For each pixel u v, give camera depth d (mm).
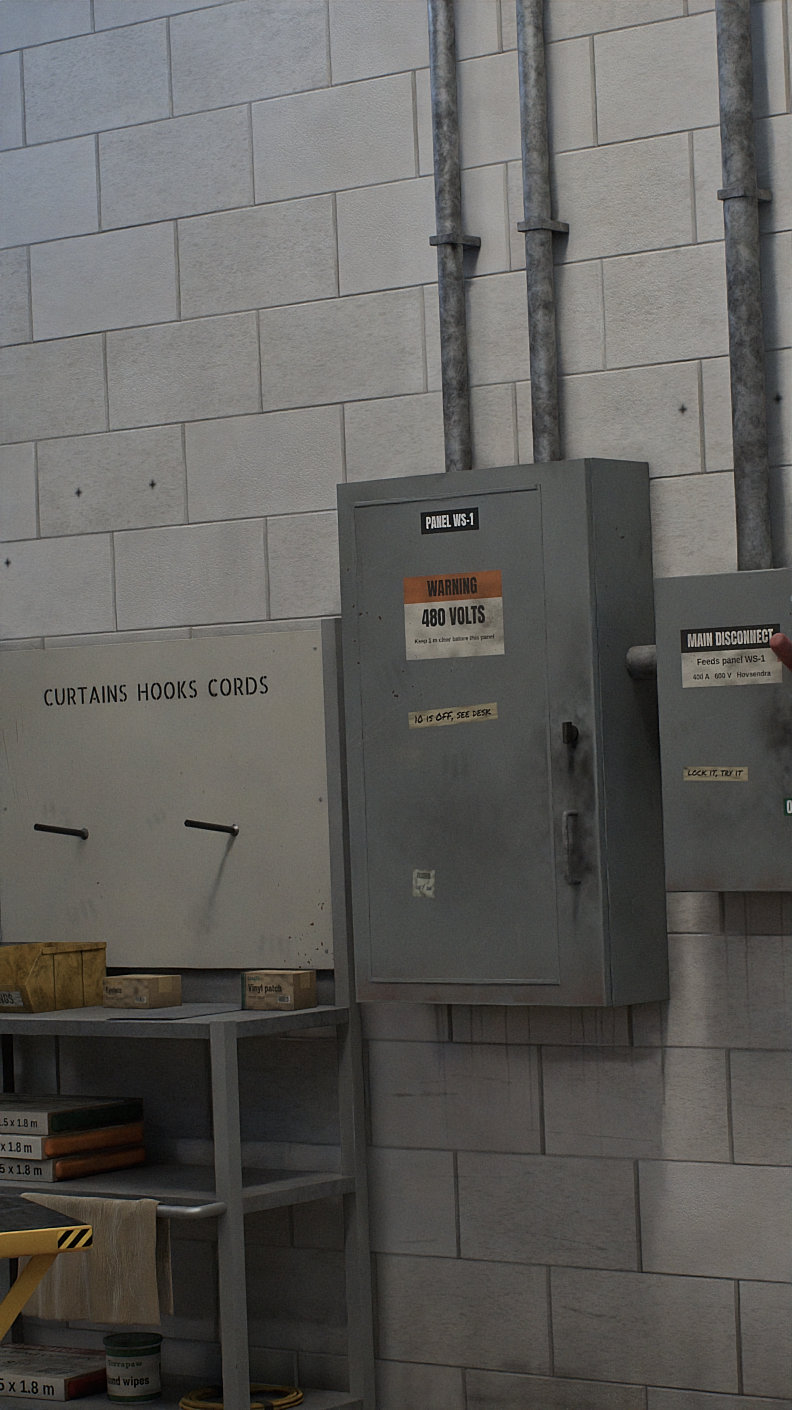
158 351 6735
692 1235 5974
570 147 6115
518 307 6190
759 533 5784
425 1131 6339
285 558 6537
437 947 6066
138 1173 6545
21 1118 6493
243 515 6602
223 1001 6645
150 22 6740
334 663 6392
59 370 6900
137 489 6773
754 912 5891
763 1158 5884
